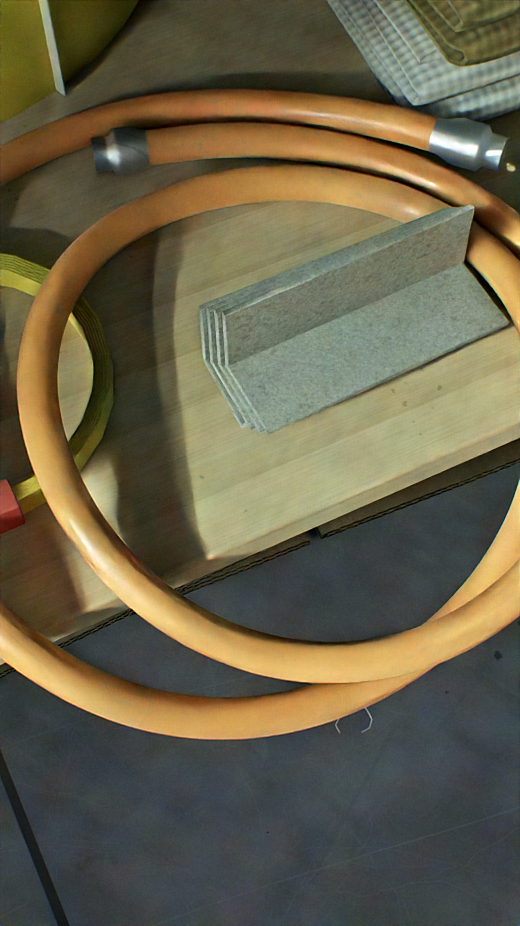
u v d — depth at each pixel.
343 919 0.661
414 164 0.622
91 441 0.556
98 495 0.555
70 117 0.637
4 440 0.568
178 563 0.539
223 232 0.624
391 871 0.673
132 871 0.674
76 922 0.662
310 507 0.551
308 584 0.752
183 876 0.673
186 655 0.732
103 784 0.696
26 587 0.534
